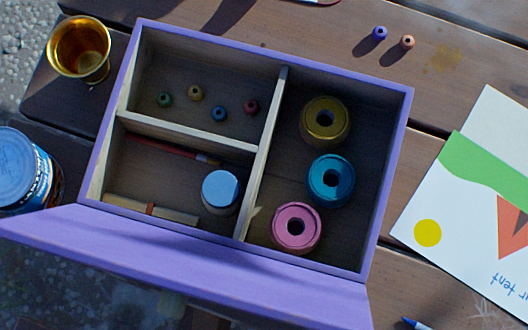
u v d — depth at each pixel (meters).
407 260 0.913
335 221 0.918
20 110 0.961
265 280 0.700
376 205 0.857
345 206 0.921
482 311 0.898
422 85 0.953
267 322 0.903
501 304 0.898
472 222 0.918
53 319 1.641
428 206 0.923
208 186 0.869
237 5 0.979
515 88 0.950
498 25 0.967
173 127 0.873
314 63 0.873
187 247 0.760
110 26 1.003
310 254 0.911
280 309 0.605
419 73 0.957
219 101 0.949
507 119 0.942
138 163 0.937
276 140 0.938
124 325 1.636
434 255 0.912
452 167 0.931
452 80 0.954
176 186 0.930
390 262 0.913
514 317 0.896
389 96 0.890
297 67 0.883
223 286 0.629
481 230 0.916
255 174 0.860
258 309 0.606
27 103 0.961
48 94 0.963
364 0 0.977
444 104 0.948
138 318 1.638
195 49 0.920
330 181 0.903
